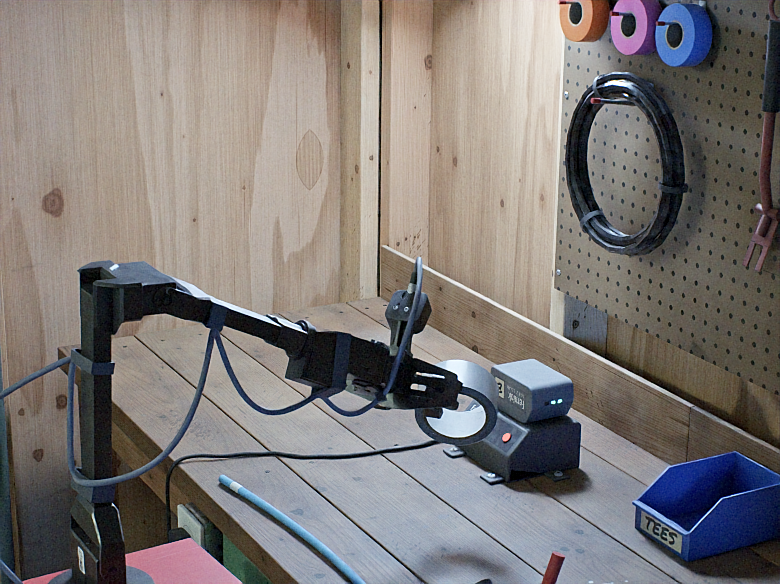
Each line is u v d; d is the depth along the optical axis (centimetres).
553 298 257.5
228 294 305.9
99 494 174.0
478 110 286.8
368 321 293.6
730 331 218.8
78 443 299.1
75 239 288.0
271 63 297.2
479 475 229.1
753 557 205.7
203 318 174.0
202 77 291.4
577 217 247.2
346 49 301.0
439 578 199.3
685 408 229.0
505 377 231.0
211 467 230.7
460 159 294.7
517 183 278.7
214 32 290.1
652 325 234.1
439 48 295.9
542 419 229.1
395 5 291.9
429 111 301.4
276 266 309.3
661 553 206.5
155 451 239.3
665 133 217.3
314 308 300.5
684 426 229.8
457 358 275.4
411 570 201.5
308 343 182.0
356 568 201.6
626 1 222.1
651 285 233.0
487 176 287.2
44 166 281.6
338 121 307.3
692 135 220.2
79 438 299.0
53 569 303.7
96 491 173.8
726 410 236.9
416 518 215.4
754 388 230.7
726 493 219.7
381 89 305.5
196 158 295.1
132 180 290.2
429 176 305.4
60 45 277.1
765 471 213.4
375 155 303.2
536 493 223.5
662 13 215.5
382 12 295.1
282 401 255.4
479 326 276.9
